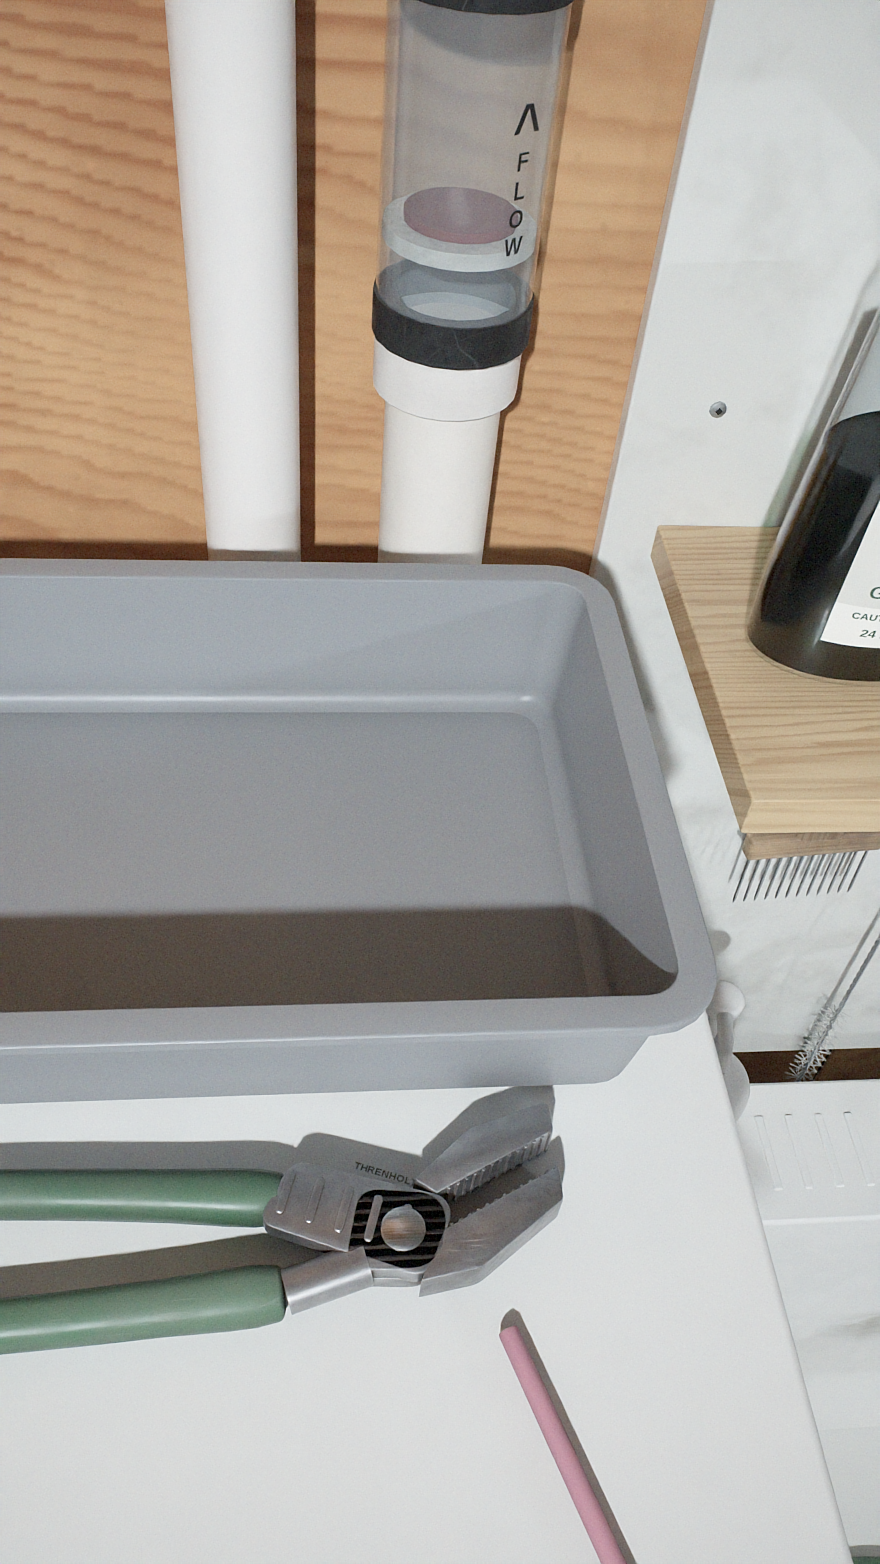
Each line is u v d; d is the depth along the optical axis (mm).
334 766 461
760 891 802
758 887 729
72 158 449
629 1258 343
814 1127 853
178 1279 318
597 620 443
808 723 487
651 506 568
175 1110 363
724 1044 668
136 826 434
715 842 760
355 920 413
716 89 437
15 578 436
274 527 515
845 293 498
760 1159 834
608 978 398
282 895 418
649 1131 370
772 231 477
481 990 397
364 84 438
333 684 480
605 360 525
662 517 574
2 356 503
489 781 462
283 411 480
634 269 496
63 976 389
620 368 529
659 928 357
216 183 410
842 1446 1001
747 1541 297
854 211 473
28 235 468
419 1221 331
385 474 514
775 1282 342
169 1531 289
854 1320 936
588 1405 316
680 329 504
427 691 486
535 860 437
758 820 463
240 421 475
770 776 464
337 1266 322
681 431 540
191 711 476
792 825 466
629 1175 360
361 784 456
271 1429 306
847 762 473
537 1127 354
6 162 448
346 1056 344
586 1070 365
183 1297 313
